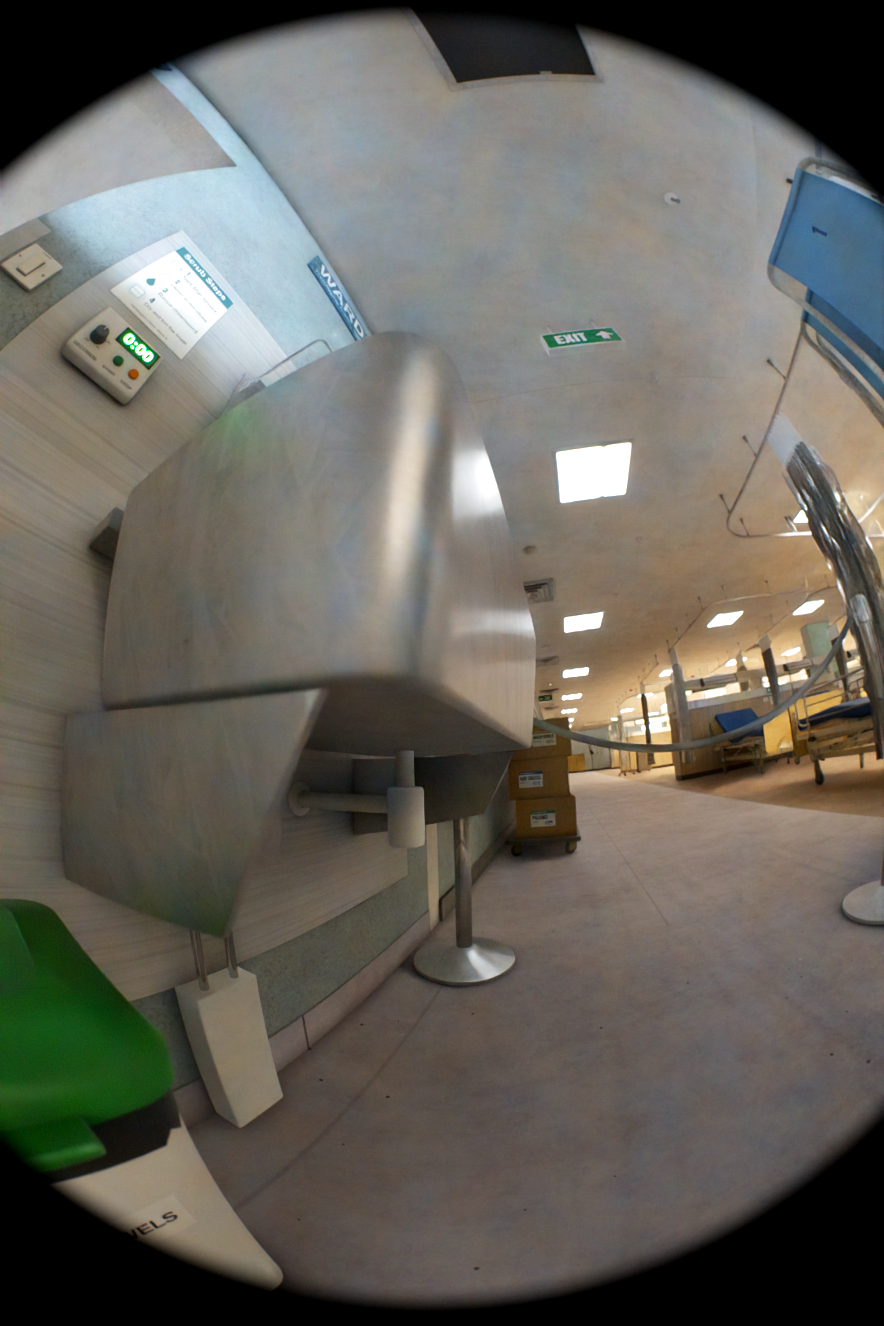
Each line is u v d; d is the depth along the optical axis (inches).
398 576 6.35
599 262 34.42
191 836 6.09
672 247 26.31
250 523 7.22
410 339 7.20
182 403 16.89
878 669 19.42
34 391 7.07
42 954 3.14
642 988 22.27
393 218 29.76
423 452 6.90
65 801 9.31
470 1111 11.30
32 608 9.27
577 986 25.94
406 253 36.67
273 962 18.75
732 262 23.26
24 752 8.29
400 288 43.63
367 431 6.60
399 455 6.64
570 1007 22.52
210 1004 11.23
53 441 9.08
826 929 15.46
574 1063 14.66
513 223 30.03
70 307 6.69
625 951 30.66
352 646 5.99
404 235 33.15
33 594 9.30
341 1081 14.12
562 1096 11.39
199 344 17.15
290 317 28.53
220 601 7.15
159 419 15.38
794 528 93.91
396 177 22.01
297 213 26.12
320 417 7.09
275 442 7.51
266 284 23.67
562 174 18.92
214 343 18.54
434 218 30.03
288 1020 17.49
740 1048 8.93
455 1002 26.15
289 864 22.83
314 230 30.07
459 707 8.49
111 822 7.47
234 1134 6.45
